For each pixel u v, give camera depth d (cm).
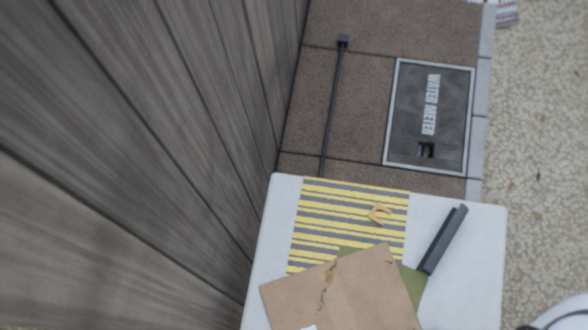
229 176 90.4
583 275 159.7
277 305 82.3
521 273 159.9
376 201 87.2
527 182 167.9
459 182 136.1
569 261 160.9
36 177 35.6
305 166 137.3
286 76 134.5
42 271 38.0
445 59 145.9
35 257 36.8
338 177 136.5
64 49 36.8
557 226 163.9
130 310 55.4
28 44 33.1
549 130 172.8
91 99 41.2
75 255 42.2
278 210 87.0
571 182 167.8
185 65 61.8
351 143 139.1
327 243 85.4
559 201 166.1
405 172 136.8
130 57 46.8
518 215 164.9
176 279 69.5
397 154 138.4
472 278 83.9
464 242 85.5
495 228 86.1
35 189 35.7
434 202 87.3
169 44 55.1
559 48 181.0
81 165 41.2
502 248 85.3
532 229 163.6
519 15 184.7
